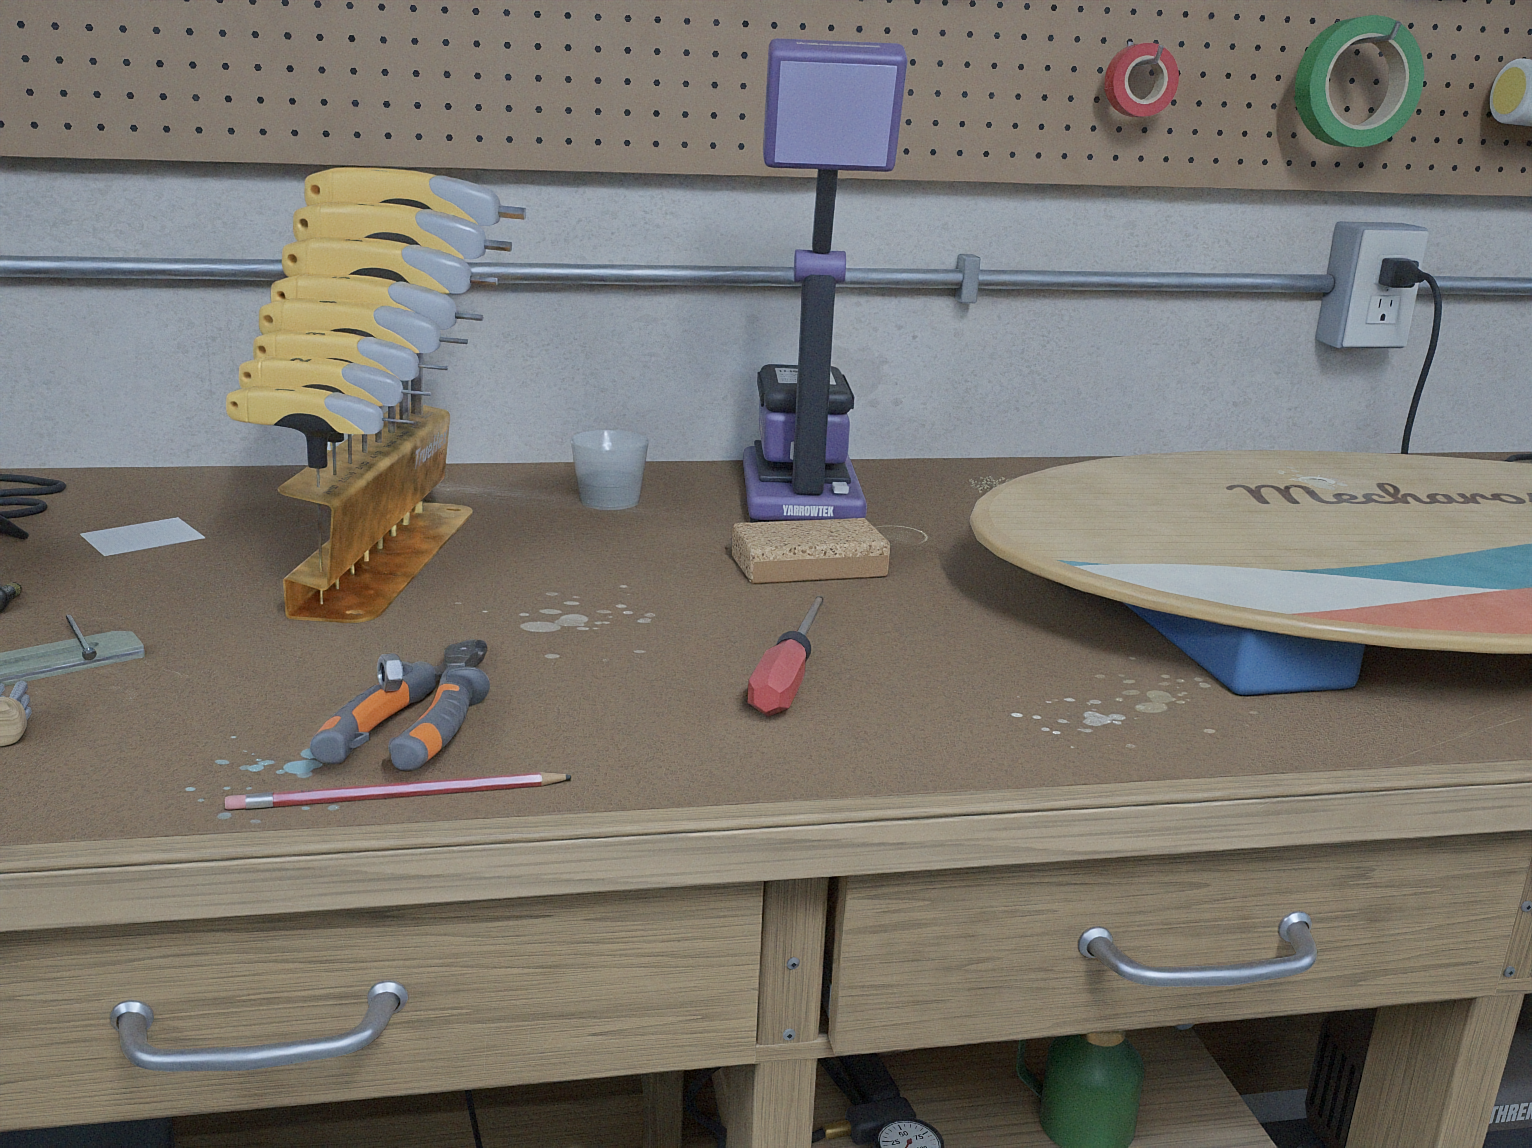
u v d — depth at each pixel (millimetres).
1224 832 780
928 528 1189
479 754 777
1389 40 1251
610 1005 773
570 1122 1556
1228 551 969
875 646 944
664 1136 1522
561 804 730
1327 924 845
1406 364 1466
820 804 740
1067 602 1036
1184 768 795
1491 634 843
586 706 840
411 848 694
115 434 1257
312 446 924
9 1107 727
